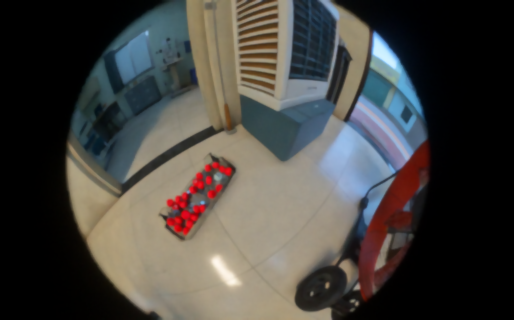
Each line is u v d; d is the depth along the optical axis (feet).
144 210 1.293
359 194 1.331
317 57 0.813
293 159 1.887
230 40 0.975
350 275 0.471
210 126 2.581
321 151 1.990
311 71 1.178
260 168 1.799
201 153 2.045
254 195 1.531
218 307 0.466
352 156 1.889
